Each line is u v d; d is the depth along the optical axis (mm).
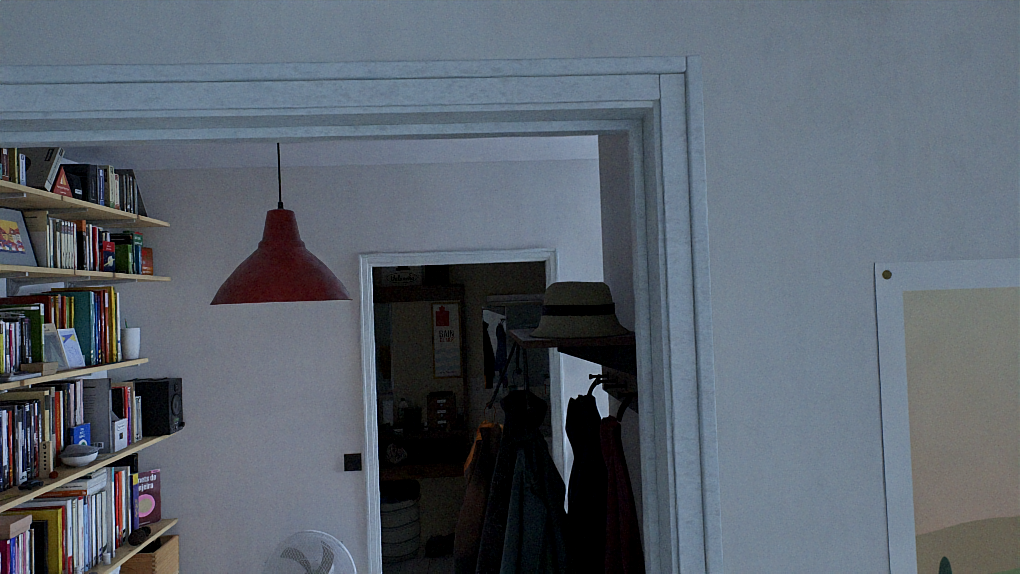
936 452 710
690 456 692
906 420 709
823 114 711
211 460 3223
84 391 2731
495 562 1980
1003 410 715
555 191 3335
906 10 718
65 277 2557
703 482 688
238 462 3229
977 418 713
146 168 3197
